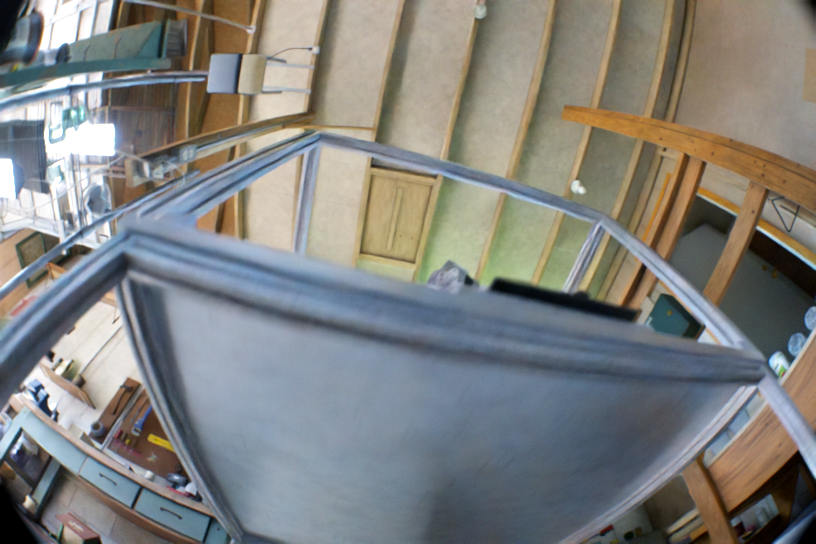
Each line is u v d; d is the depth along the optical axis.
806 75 0.862
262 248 0.304
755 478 0.521
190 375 0.365
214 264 0.277
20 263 1.937
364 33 2.344
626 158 2.799
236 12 2.806
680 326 1.046
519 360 0.309
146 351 0.307
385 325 0.278
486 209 3.069
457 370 0.347
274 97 2.567
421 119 2.697
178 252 0.274
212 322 0.321
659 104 2.518
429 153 2.834
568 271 3.375
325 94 2.580
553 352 0.299
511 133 2.742
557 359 0.300
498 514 0.562
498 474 0.466
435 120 2.701
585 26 2.246
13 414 1.003
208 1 2.021
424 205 2.945
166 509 0.884
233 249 0.290
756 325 1.619
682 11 2.007
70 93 0.459
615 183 2.922
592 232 1.126
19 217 1.761
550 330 0.324
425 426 0.395
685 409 0.423
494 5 2.219
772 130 1.314
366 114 2.671
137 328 0.289
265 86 2.390
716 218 3.051
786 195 0.616
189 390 0.380
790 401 0.295
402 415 0.384
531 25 2.286
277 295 0.268
